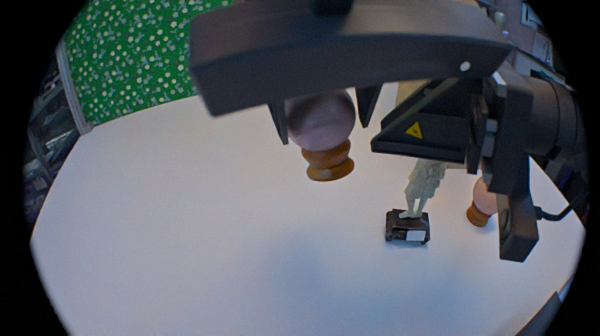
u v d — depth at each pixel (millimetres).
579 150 90
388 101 651
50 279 244
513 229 128
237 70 64
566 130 91
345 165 231
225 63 60
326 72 74
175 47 590
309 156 223
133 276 289
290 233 355
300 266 317
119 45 512
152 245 332
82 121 587
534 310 217
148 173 452
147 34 529
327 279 303
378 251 330
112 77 566
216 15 66
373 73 79
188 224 364
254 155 483
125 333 222
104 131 605
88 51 470
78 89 530
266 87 74
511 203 144
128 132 582
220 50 60
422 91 176
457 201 389
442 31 66
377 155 479
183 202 397
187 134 548
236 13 66
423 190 291
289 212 382
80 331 198
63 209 371
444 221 360
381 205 389
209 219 372
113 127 616
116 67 552
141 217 370
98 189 419
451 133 156
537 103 102
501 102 104
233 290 290
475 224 346
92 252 307
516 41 2435
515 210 138
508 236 134
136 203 393
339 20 64
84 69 500
